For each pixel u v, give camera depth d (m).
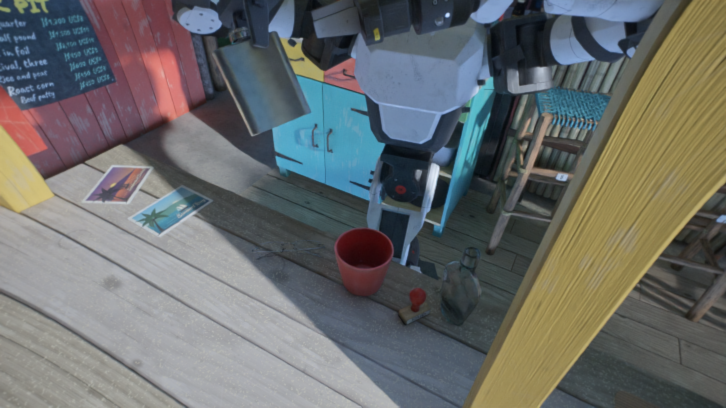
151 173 1.012
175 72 2.881
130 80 2.613
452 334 0.712
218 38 3.601
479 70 0.833
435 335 0.709
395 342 0.694
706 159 0.212
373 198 1.113
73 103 2.374
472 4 0.533
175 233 0.862
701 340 1.819
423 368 0.662
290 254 0.833
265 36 0.543
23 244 0.821
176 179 0.999
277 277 0.787
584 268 0.285
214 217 0.905
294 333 0.698
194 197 0.950
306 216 2.288
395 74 0.847
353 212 2.334
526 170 1.770
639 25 0.593
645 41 0.228
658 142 0.217
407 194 1.118
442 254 2.119
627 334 1.814
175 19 0.761
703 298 1.811
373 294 0.767
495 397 0.431
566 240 0.278
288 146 2.341
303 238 0.869
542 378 0.376
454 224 2.300
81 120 2.441
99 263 0.792
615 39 0.655
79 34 2.283
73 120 2.405
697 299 1.987
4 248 0.812
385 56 0.826
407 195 1.121
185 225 0.881
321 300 0.751
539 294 0.318
